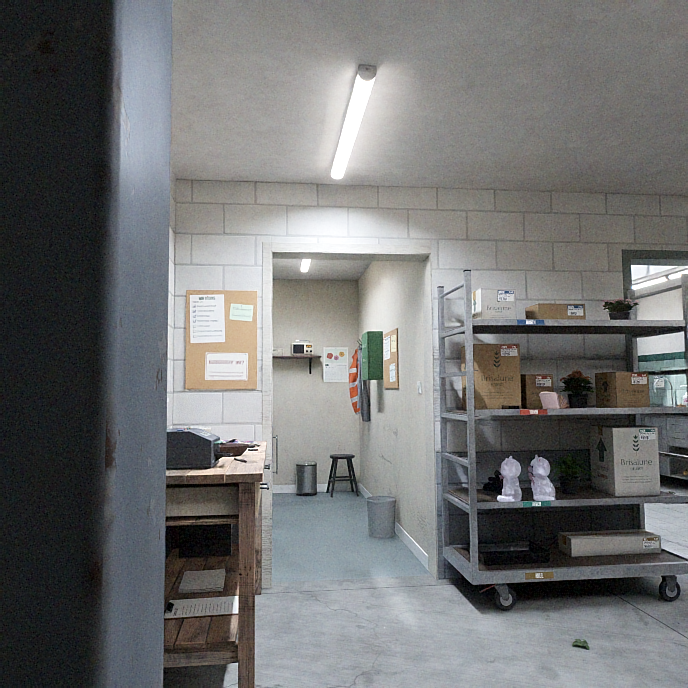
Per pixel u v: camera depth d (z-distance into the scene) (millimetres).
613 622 3083
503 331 3732
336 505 6251
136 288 73
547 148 3354
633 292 4002
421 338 4204
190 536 3306
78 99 63
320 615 3212
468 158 3490
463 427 3890
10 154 62
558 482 3937
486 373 3498
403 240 3938
